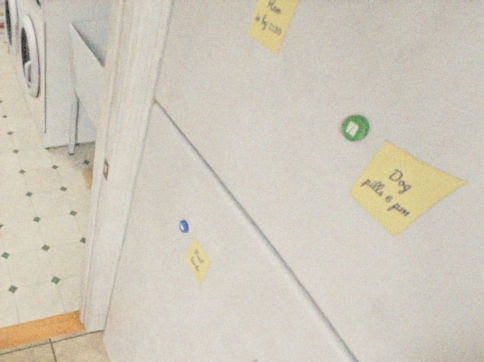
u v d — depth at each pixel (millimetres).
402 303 434
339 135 474
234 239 726
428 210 396
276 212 610
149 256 1116
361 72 434
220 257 780
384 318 457
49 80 2455
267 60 567
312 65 492
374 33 418
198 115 768
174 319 1032
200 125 768
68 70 2441
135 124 1067
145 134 1093
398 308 439
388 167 422
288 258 601
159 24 881
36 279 2070
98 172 1235
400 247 425
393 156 415
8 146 2834
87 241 1557
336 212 500
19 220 2351
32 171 2659
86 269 1607
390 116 413
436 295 405
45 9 2144
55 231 2302
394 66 405
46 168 2685
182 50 780
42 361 1775
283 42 530
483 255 373
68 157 2775
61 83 2491
